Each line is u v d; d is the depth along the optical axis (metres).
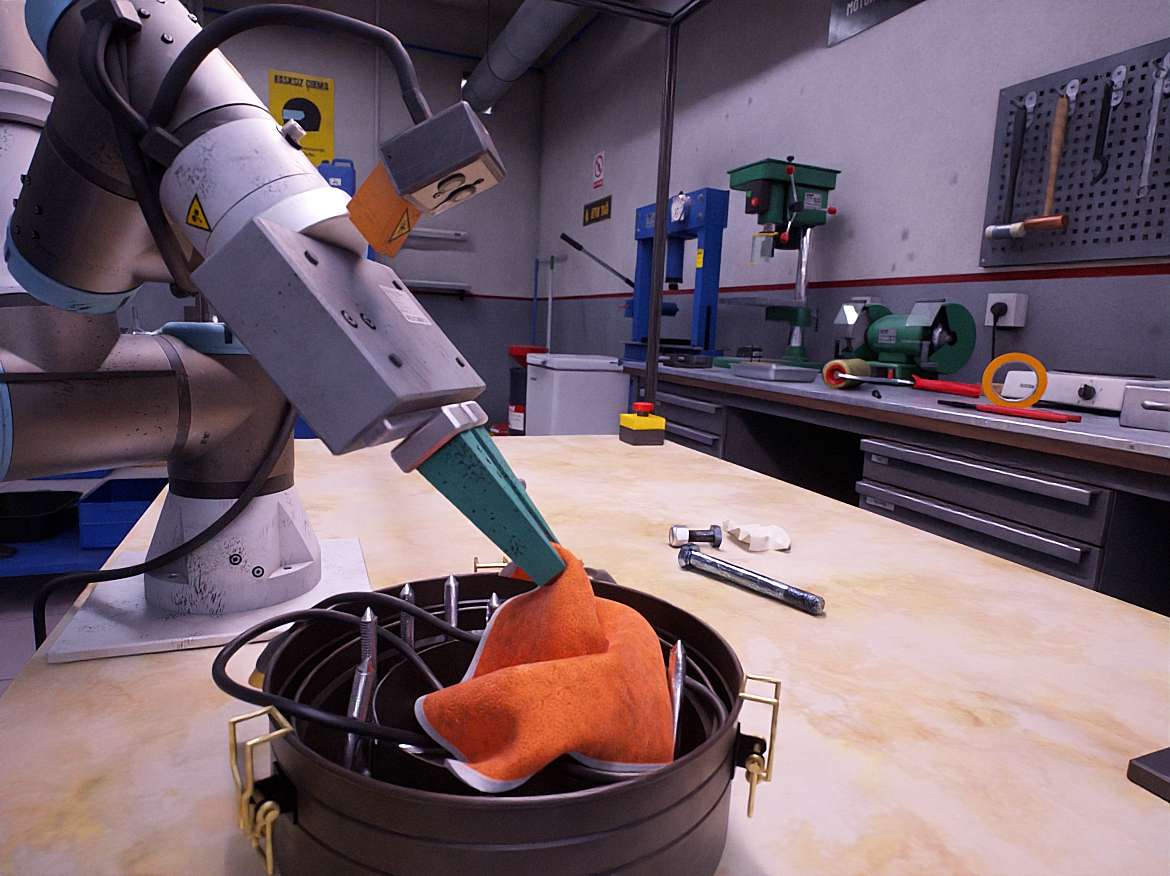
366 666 0.286
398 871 0.230
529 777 0.259
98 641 0.450
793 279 2.725
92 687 0.412
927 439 1.340
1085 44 1.685
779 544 0.743
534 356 3.898
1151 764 0.365
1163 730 0.421
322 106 4.882
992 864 0.306
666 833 0.250
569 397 3.648
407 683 0.356
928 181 2.128
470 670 0.332
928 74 2.118
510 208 5.502
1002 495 1.191
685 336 3.496
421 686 0.366
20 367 0.395
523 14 3.828
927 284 2.140
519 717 0.263
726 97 3.125
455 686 0.290
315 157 4.919
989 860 0.308
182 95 0.281
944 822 0.332
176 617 0.492
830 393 1.539
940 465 1.277
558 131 5.138
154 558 0.513
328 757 0.346
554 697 0.267
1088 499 1.033
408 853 0.228
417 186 0.285
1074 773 0.375
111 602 0.511
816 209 2.310
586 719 0.265
